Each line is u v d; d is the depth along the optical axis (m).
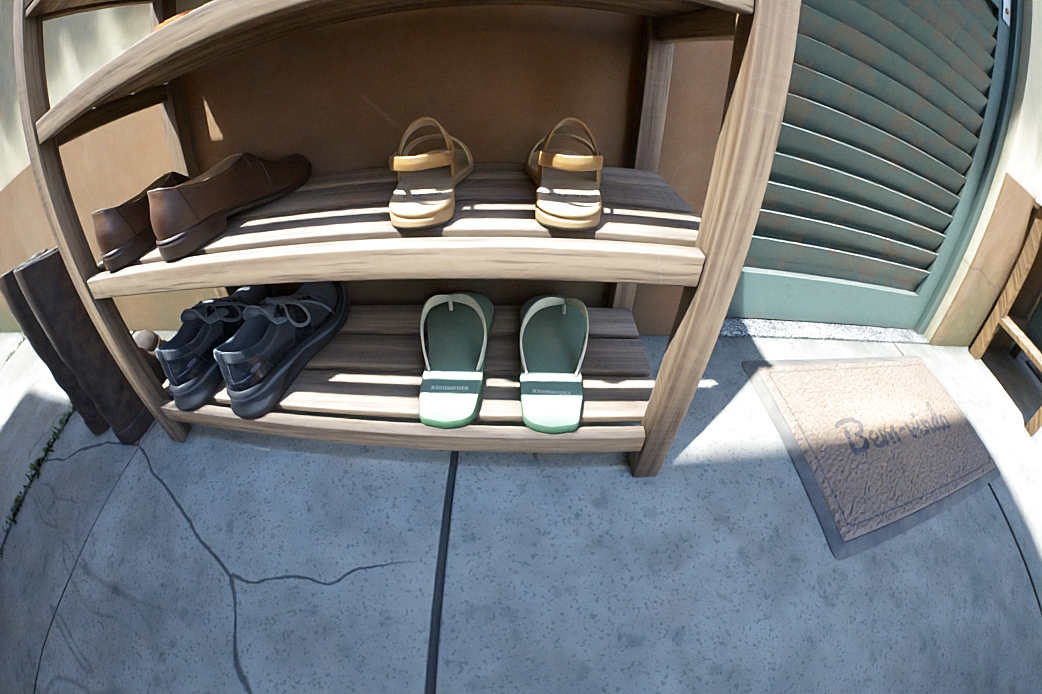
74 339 0.315
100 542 0.299
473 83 0.445
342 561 0.384
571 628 0.346
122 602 0.252
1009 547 0.290
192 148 0.438
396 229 0.311
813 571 0.370
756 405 0.594
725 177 0.253
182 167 0.433
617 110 0.470
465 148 0.414
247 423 0.431
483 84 0.446
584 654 0.324
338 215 0.341
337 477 0.471
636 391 0.497
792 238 0.669
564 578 0.391
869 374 0.643
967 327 0.711
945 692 0.174
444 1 0.310
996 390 0.610
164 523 0.363
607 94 0.456
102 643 0.192
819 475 0.472
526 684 0.298
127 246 0.281
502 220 0.326
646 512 0.455
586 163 0.277
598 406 0.477
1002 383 0.633
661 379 0.404
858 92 0.444
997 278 0.592
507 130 0.490
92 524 0.314
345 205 0.369
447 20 0.385
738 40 0.199
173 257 0.280
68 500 0.322
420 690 0.284
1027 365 0.712
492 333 0.583
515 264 0.299
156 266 0.281
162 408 0.421
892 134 0.493
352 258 0.290
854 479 0.460
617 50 0.415
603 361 0.539
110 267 0.272
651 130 0.457
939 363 0.696
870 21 0.353
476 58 0.422
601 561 0.407
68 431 0.423
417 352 0.540
